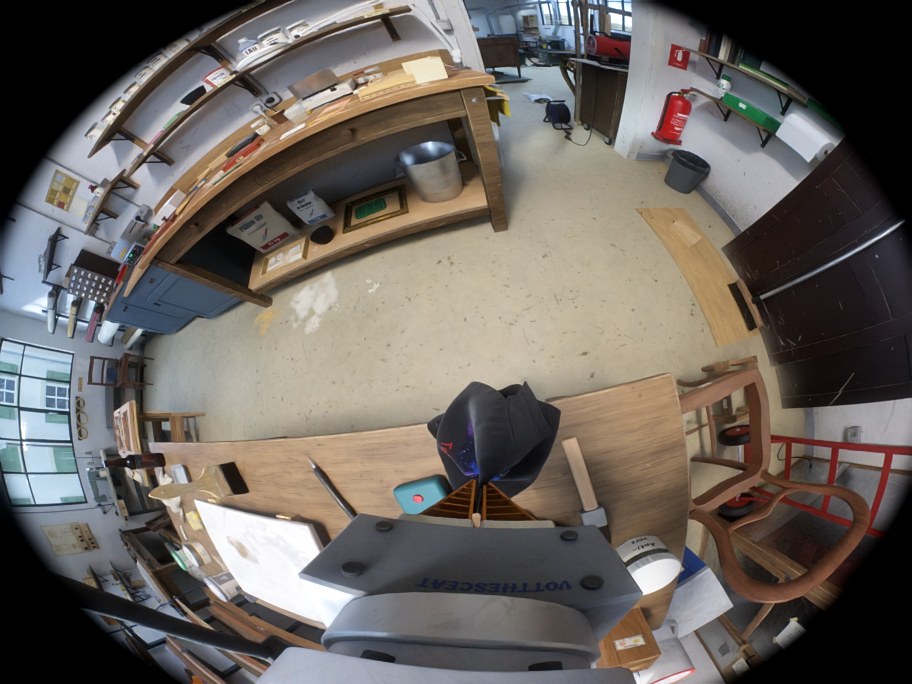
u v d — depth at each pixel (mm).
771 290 645
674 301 939
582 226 1092
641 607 184
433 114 456
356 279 1301
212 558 384
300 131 387
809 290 416
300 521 336
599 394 286
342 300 1294
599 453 273
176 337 1779
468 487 146
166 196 599
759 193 506
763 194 484
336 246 1158
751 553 308
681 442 249
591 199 1107
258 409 1311
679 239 951
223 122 419
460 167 1110
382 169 1157
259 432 1285
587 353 997
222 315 1572
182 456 448
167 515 1508
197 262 959
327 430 1181
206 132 420
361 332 1230
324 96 401
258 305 1465
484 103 417
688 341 898
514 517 106
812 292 402
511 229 1166
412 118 463
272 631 515
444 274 1192
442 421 304
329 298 1317
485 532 76
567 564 52
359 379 1188
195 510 386
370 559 55
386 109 408
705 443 798
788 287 499
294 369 1288
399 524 79
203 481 294
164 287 931
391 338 1189
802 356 527
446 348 1125
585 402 288
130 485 1297
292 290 1405
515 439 208
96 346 1316
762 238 588
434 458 314
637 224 1030
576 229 1096
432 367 1123
